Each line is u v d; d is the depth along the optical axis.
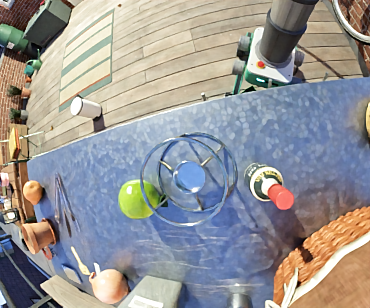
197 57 1.105
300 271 0.118
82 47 1.571
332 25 0.716
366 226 0.087
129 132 0.250
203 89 1.092
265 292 0.175
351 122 0.143
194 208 0.216
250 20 0.962
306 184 0.167
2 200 0.821
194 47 1.113
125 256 0.258
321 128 0.161
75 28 1.700
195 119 0.216
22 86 2.094
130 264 0.254
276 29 0.381
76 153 0.296
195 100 1.121
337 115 0.151
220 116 0.206
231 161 0.201
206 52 1.082
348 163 0.145
